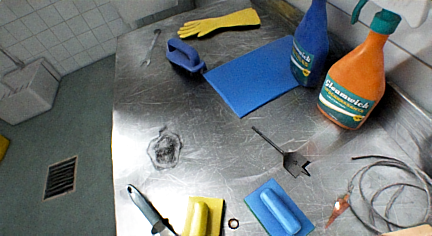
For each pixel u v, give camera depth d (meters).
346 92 0.331
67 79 2.292
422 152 0.305
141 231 0.350
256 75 0.520
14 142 1.831
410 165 0.315
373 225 0.283
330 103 0.380
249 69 0.537
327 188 0.335
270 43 0.590
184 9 2.232
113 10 1.992
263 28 0.646
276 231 0.296
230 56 0.587
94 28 2.067
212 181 0.383
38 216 1.304
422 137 0.297
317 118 0.419
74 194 1.362
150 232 0.346
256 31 0.641
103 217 1.230
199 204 0.314
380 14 0.233
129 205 0.382
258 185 0.363
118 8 1.507
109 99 1.891
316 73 0.424
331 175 0.346
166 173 0.410
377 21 0.234
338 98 0.355
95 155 1.533
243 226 0.327
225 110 0.475
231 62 0.567
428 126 0.282
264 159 0.390
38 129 1.866
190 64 0.540
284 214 0.282
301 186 0.347
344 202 0.300
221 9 0.776
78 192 1.367
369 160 0.346
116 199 0.394
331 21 0.431
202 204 0.314
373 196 0.310
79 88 2.116
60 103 2.036
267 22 0.664
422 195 0.294
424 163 0.306
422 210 0.282
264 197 0.304
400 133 0.337
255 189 0.360
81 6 1.848
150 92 0.559
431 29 0.248
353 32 0.382
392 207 0.294
